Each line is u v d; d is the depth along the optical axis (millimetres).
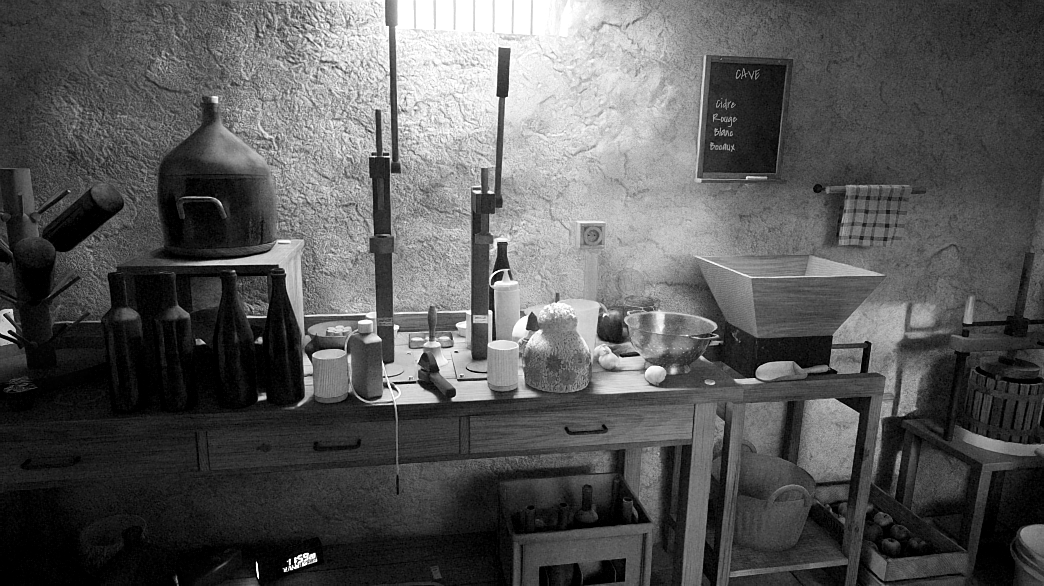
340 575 1980
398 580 1962
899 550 2120
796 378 1855
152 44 1774
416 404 1478
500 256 1927
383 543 2142
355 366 1510
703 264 2088
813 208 2232
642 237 2143
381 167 1524
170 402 1394
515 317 1859
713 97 2069
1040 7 2225
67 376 1530
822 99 2153
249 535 2120
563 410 1546
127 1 1743
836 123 2175
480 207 1585
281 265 1521
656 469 2340
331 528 2173
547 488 2045
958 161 2290
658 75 2041
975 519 2069
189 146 1521
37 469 1399
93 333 1869
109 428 1369
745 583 2194
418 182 1975
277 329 1416
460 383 1604
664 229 2152
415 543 2145
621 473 2232
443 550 2111
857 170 2232
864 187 2147
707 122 2083
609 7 1969
